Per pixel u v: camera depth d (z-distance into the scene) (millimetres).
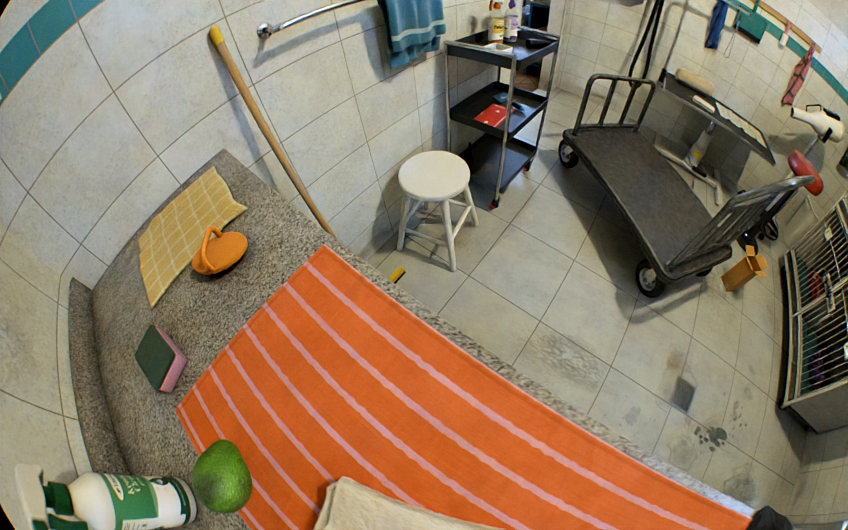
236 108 547
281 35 518
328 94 750
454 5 882
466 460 235
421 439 249
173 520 141
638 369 1046
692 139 1786
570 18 1767
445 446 244
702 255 1000
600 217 1506
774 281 1151
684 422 873
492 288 1315
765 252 1282
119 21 180
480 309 1265
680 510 164
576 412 251
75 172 255
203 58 400
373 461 238
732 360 967
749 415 783
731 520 127
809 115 610
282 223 410
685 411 898
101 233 366
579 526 184
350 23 643
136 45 249
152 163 428
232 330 318
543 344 1158
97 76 209
